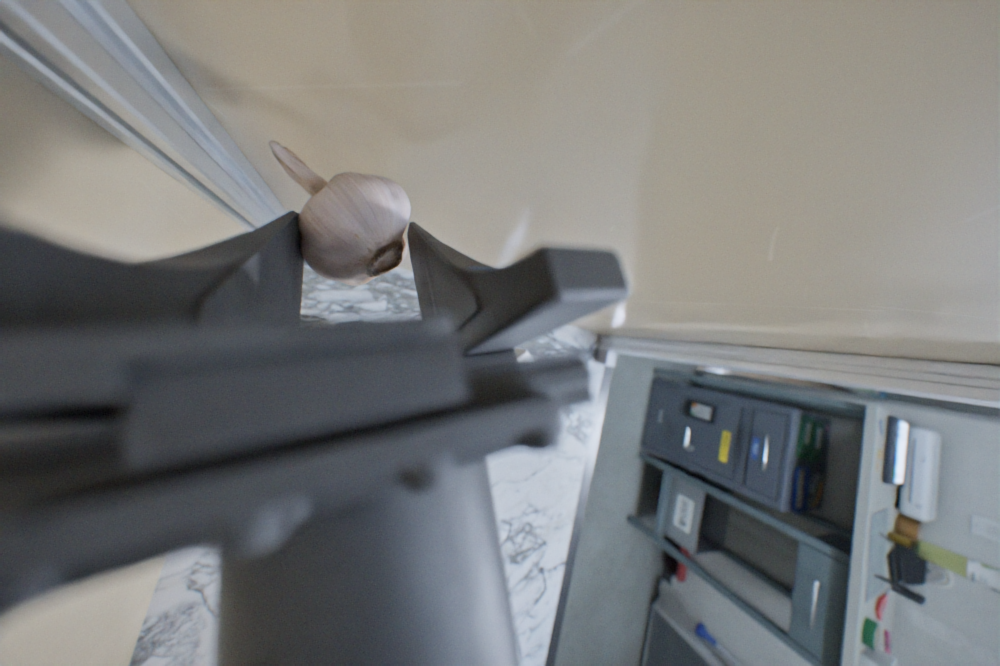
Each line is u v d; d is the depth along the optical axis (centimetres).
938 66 5.7
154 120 10.7
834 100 6.7
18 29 7.2
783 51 6.0
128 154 13.1
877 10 5.1
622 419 163.0
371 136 12.3
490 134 10.5
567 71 7.6
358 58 8.7
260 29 8.6
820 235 11.4
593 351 54.5
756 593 142.3
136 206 14.3
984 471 101.0
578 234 16.5
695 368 194.8
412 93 9.5
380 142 12.6
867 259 12.2
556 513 50.9
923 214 9.2
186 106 11.9
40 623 15.9
